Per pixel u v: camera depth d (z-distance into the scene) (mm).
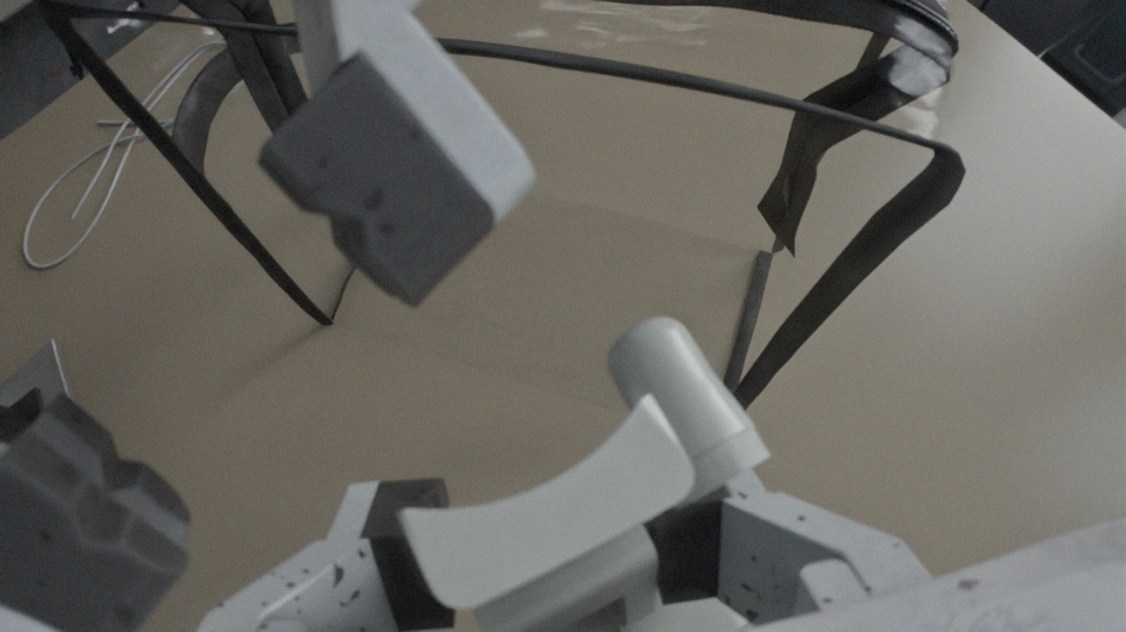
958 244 399
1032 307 378
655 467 58
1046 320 373
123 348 418
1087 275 382
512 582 52
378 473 374
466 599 51
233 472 379
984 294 384
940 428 356
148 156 486
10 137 526
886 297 389
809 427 364
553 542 54
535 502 56
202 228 449
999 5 1062
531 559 53
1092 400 350
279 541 361
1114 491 326
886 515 341
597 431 374
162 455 386
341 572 72
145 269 442
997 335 373
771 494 78
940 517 336
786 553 70
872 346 378
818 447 360
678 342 70
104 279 443
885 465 352
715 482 63
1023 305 379
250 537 363
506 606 73
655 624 96
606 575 76
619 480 57
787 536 69
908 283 391
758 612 77
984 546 326
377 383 394
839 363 377
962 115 438
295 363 403
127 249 451
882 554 61
